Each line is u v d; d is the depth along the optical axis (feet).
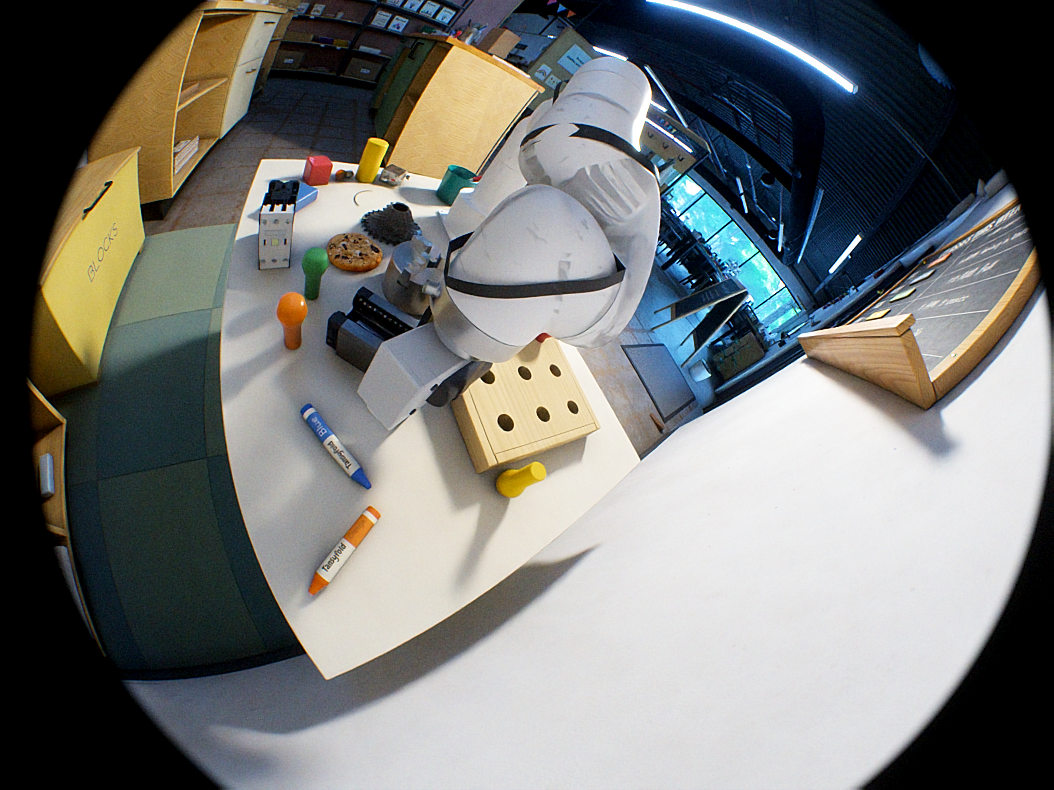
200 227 1.557
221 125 1.387
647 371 6.519
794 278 24.136
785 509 0.769
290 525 0.559
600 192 0.549
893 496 0.355
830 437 0.946
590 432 1.391
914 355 0.441
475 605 1.360
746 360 10.461
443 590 0.738
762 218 25.190
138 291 0.846
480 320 0.530
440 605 0.705
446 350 0.625
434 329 0.630
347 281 1.051
